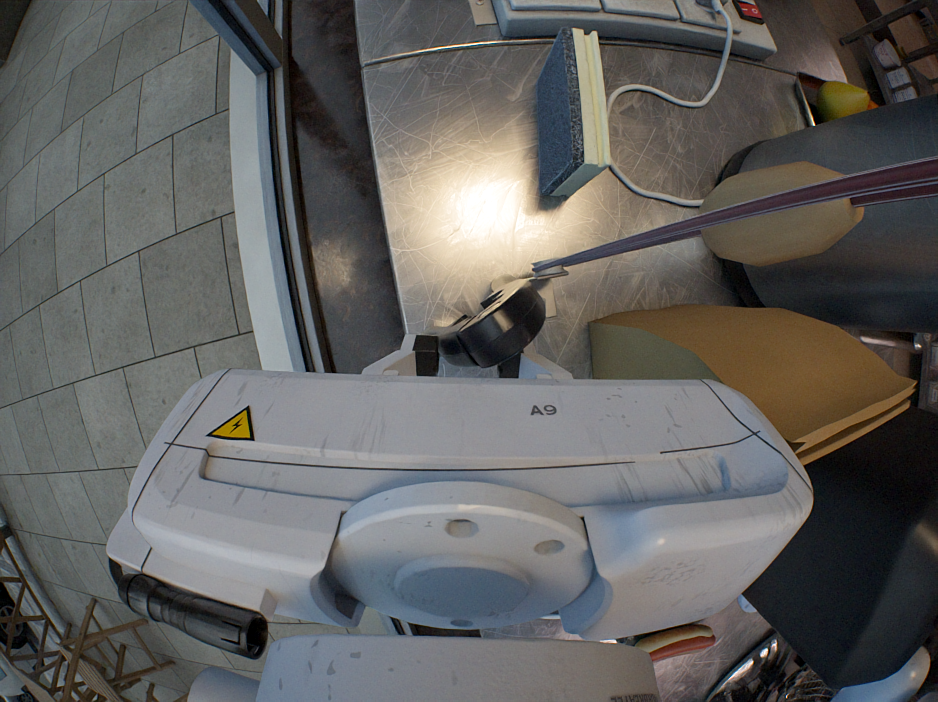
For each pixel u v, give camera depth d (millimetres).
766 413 132
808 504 67
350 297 788
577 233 319
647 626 84
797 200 50
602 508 81
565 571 78
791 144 225
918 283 133
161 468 80
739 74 307
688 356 182
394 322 801
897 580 112
